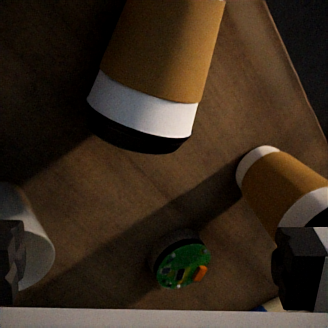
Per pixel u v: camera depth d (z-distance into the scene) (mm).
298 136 425
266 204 369
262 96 384
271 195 366
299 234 140
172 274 424
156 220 410
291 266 131
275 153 395
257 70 368
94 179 361
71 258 394
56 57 299
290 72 382
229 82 363
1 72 290
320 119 1794
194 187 407
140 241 416
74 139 335
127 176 372
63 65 303
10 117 308
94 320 92
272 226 361
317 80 1682
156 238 422
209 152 393
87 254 399
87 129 335
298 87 394
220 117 378
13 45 284
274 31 355
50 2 280
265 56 364
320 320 95
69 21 290
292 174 368
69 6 285
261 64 366
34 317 92
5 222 138
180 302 486
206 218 434
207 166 400
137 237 412
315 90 1704
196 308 503
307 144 436
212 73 352
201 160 394
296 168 374
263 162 389
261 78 373
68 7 285
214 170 406
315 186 353
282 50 367
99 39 304
